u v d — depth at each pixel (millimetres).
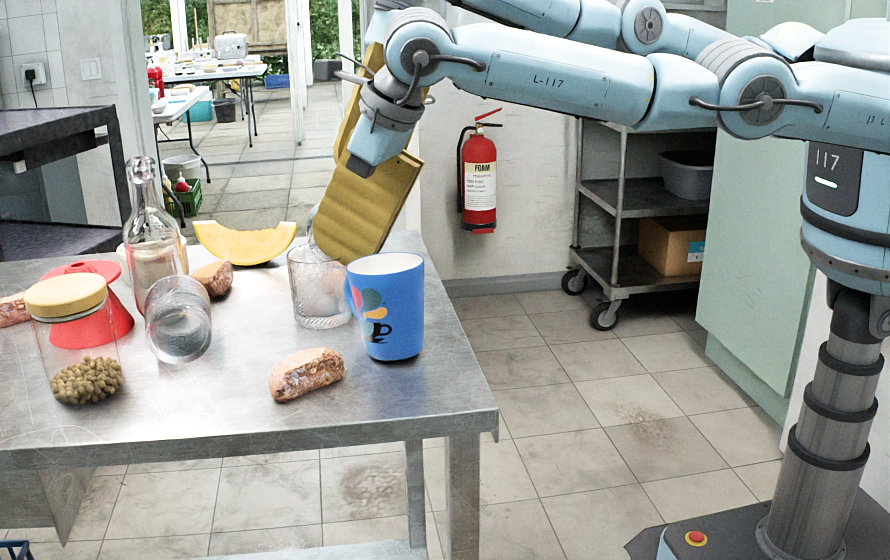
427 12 702
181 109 4195
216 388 777
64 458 677
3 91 2579
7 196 2374
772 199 2097
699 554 1400
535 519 1873
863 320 1160
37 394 759
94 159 2763
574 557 1734
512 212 3169
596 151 3126
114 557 1715
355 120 853
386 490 1996
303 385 761
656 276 2952
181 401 751
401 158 819
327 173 5618
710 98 731
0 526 798
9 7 2463
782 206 2049
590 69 711
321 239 892
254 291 1037
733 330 2387
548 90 715
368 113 726
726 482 1985
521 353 2760
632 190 3006
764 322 2195
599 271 3013
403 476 2058
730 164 2315
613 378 2566
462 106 2950
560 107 742
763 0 2010
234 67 6401
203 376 802
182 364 829
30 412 723
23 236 2080
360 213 862
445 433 740
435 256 3187
